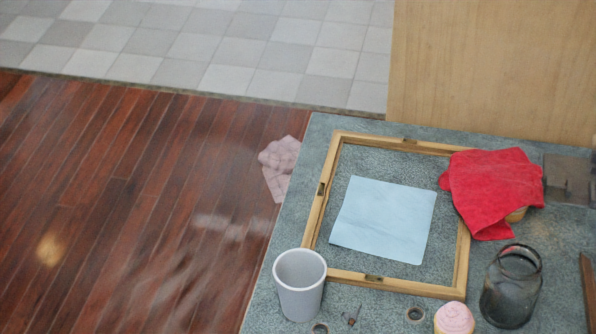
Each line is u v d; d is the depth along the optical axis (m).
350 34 3.292
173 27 3.362
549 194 1.376
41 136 2.854
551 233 1.320
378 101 2.958
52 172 2.711
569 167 1.429
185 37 3.303
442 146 1.462
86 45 3.280
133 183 2.662
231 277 2.357
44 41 3.312
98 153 2.778
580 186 1.392
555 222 1.338
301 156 1.475
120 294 2.317
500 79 1.456
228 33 3.317
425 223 1.335
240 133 2.840
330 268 1.255
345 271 1.249
